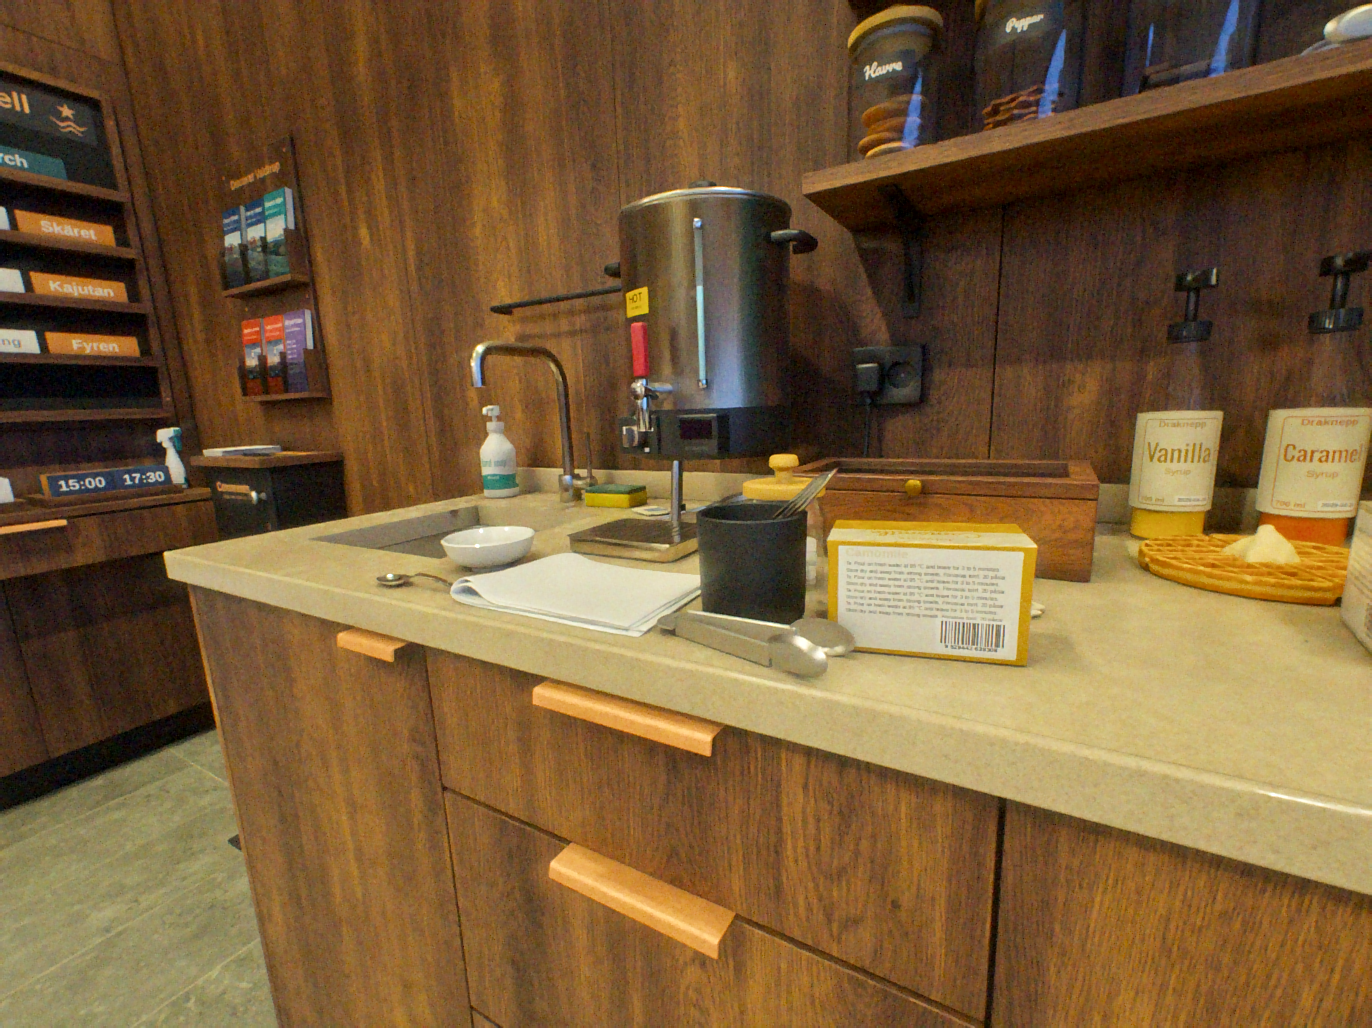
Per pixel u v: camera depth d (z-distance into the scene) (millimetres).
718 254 712
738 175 949
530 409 1265
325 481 1633
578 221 1117
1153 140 596
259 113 1550
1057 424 795
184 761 1948
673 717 425
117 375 1871
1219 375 705
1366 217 625
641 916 461
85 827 1649
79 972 1213
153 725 2017
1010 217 779
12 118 1655
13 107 1655
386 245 1398
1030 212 767
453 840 621
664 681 415
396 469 1538
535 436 1273
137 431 1929
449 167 1254
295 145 1500
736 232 712
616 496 1030
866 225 849
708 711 401
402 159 1319
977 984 359
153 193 1906
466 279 1289
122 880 1451
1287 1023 285
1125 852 306
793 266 932
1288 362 674
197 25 1615
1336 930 269
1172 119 551
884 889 379
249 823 892
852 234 880
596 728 483
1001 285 798
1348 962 269
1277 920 279
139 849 1554
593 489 1049
